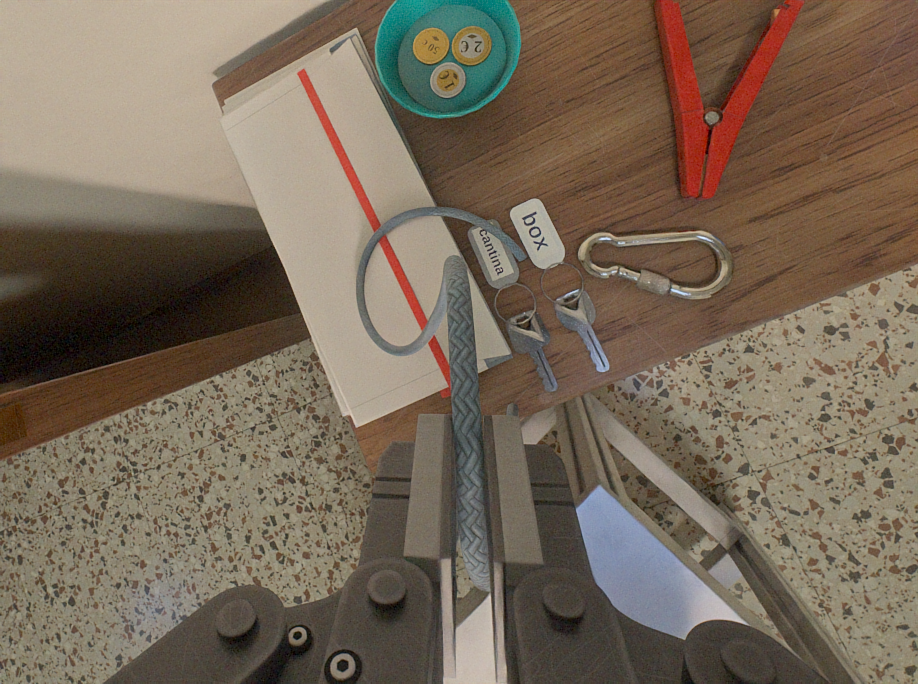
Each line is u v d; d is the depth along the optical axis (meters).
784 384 1.004
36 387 0.403
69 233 0.642
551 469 0.102
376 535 0.091
